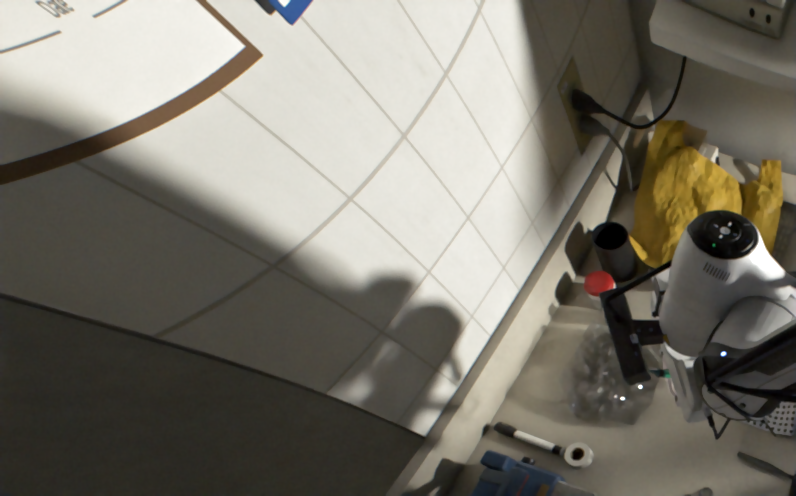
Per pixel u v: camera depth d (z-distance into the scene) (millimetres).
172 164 495
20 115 451
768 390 421
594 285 942
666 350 625
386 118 598
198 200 505
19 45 450
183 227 502
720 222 457
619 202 1097
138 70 474
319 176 556
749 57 699
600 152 997
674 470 879
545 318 959
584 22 869
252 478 247
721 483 874
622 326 561
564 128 868
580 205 962
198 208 505
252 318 542
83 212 477
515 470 726
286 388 241
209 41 495
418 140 629
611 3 933
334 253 576
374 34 588
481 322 807
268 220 533
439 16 643
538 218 866
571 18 839
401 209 625
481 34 690
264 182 528
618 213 1086
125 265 491
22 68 451
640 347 559
